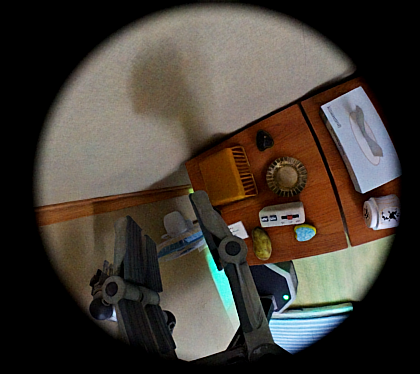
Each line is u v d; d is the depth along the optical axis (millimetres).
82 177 393
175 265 958
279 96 353
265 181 452
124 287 71
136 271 84
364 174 284
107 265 534
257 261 487
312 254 400
